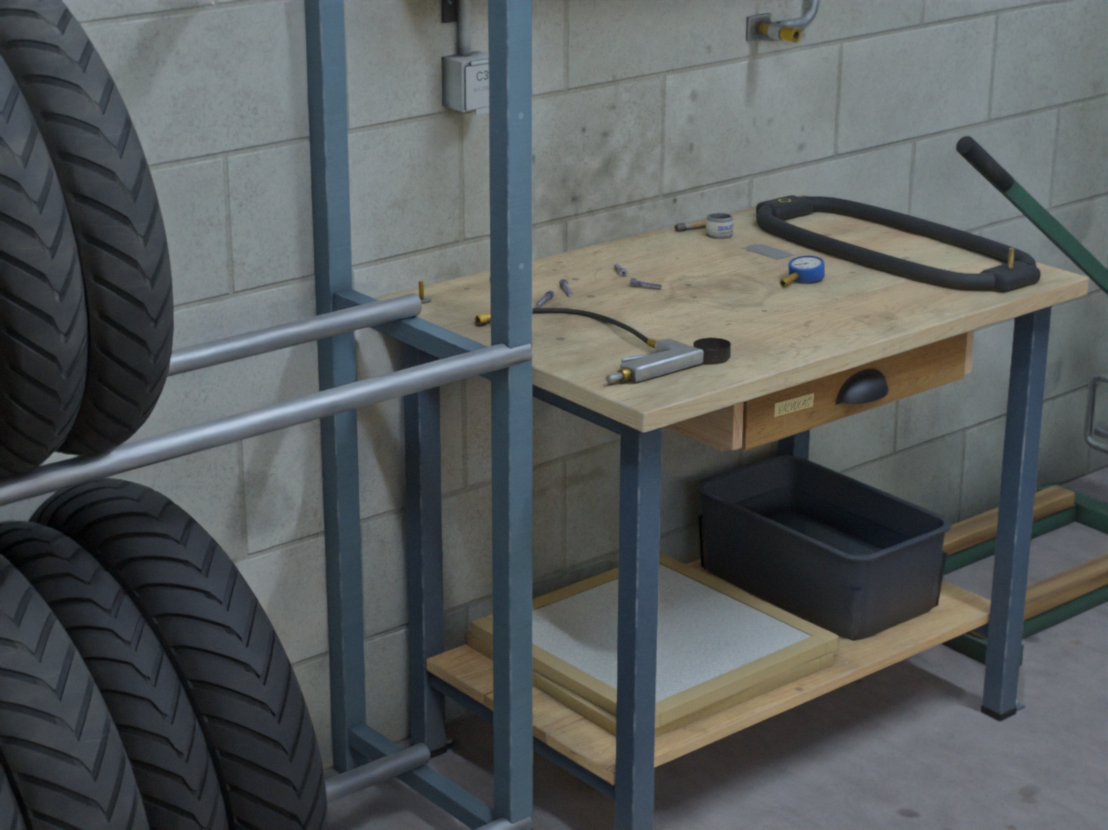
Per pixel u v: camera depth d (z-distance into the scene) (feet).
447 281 10.741
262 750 8.241
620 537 9.580
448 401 11.008
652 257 11.122
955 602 11.692
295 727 8.327
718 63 11.541
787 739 11.507
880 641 11.268
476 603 11.531
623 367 9.444
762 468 12.188
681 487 12.292
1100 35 13.561
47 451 7.615
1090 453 14.794
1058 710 11.810
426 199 10.554
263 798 8.282
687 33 11.338
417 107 10.363
